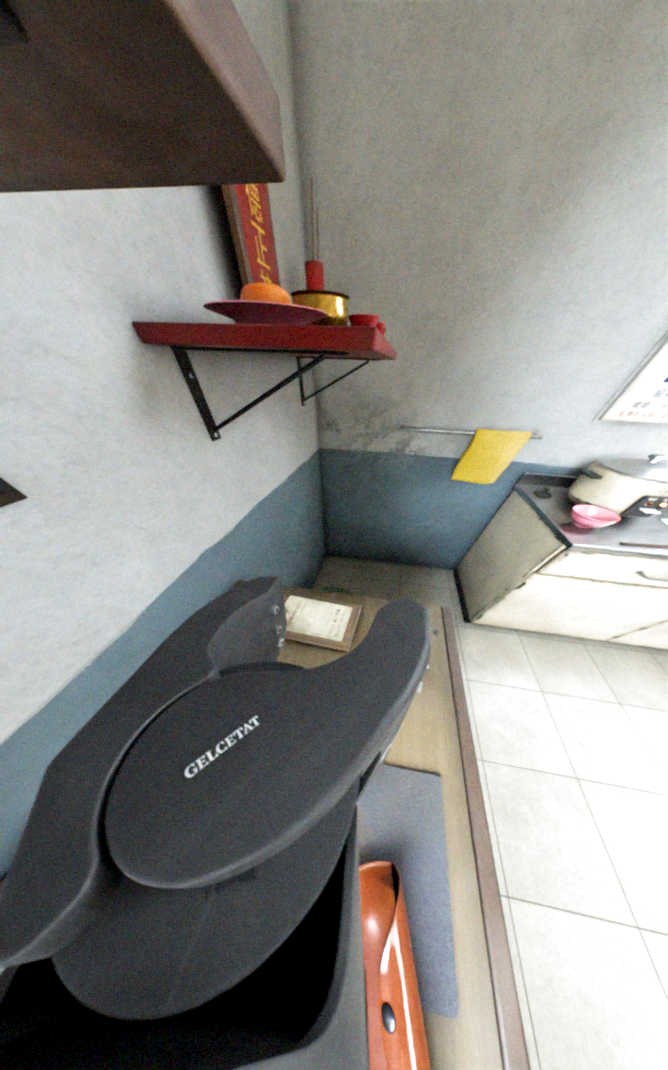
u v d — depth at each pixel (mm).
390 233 563
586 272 567
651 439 822
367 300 656
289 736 59
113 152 92
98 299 234
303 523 1022
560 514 793
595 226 517
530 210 513
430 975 210
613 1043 482
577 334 649
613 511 754
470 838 274
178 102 73
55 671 257
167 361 312
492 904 241
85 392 237
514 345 685
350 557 1656
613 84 409
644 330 626
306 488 971
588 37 385
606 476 726
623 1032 490
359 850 263
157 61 63
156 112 77
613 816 729
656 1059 472
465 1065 185
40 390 208
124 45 60
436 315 660
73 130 84
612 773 807
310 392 816
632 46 386
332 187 526
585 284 581
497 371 737
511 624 1129
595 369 700
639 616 913
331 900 66
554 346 674
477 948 222
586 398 758
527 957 550
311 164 508
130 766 52
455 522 1256
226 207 320
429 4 383
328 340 250
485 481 956
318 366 795
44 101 74
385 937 211
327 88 445
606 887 628
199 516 421
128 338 264
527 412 812
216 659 90
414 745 340
